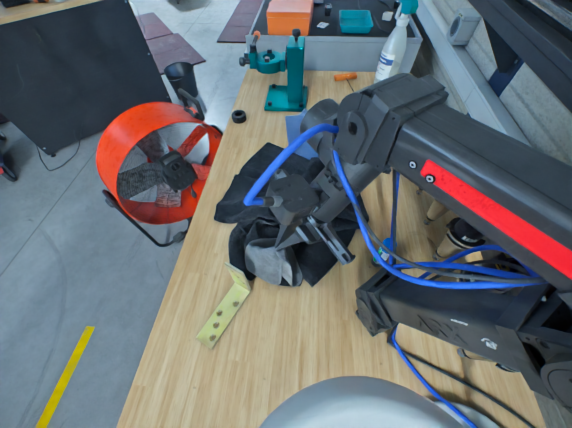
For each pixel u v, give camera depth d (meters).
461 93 0.744
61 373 1.215
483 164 0.163
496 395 0.419
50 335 1.313
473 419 0.387
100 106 2.089
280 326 0.487
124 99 2.174
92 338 1.300
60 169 2.012
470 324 0.236
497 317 0.221
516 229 0.161
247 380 0.438
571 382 0.160
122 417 0.413
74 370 1.220
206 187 0.693
